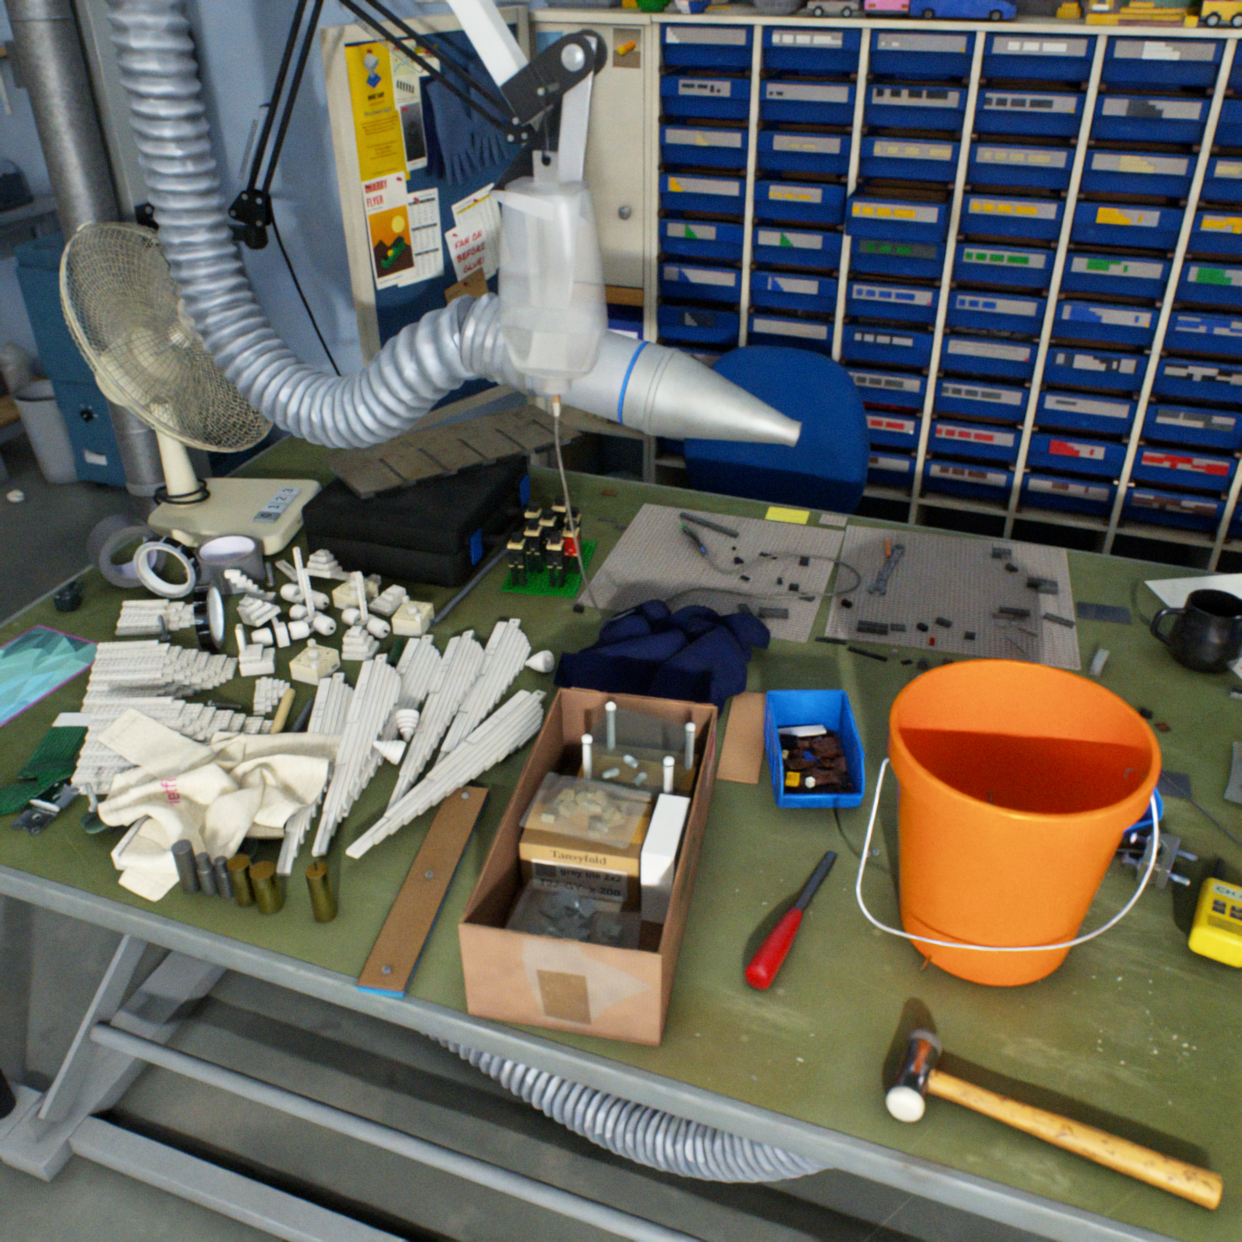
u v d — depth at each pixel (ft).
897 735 3.866
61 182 6.635
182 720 5.261
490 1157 6.414
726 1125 3.766
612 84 9.421
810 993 4.093
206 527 6.816
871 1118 3.677
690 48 9.138
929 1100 3.729
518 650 5.890
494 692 5.582
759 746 5.241
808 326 9.848
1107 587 6.406
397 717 5.304
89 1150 6.345
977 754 4.379
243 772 5.049
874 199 8.798
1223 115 8.049
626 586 6.459
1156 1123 3.651
